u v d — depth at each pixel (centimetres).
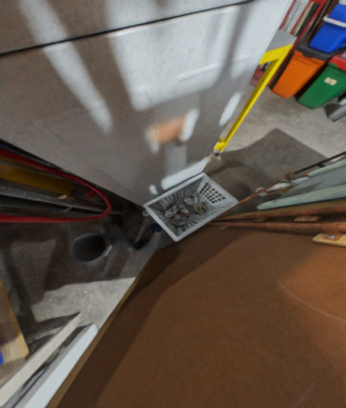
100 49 15.0
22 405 39.7
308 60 113.2
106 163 33.0
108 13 13.0
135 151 34.6
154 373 10.9
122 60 16.8
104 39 14.5
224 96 33.0
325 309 8.8
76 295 75.6
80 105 18.9
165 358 11.6
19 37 11.7
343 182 27.0
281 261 15.2
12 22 11.0
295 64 120.8
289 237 18.9
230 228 40.3
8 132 17.5
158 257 58.9
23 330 69.6
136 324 18.9
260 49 26.0
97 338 21.0
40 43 12.6
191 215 93.8
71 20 12.3
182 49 19.1
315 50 108.2
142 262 82.4
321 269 11.6
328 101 139.1
